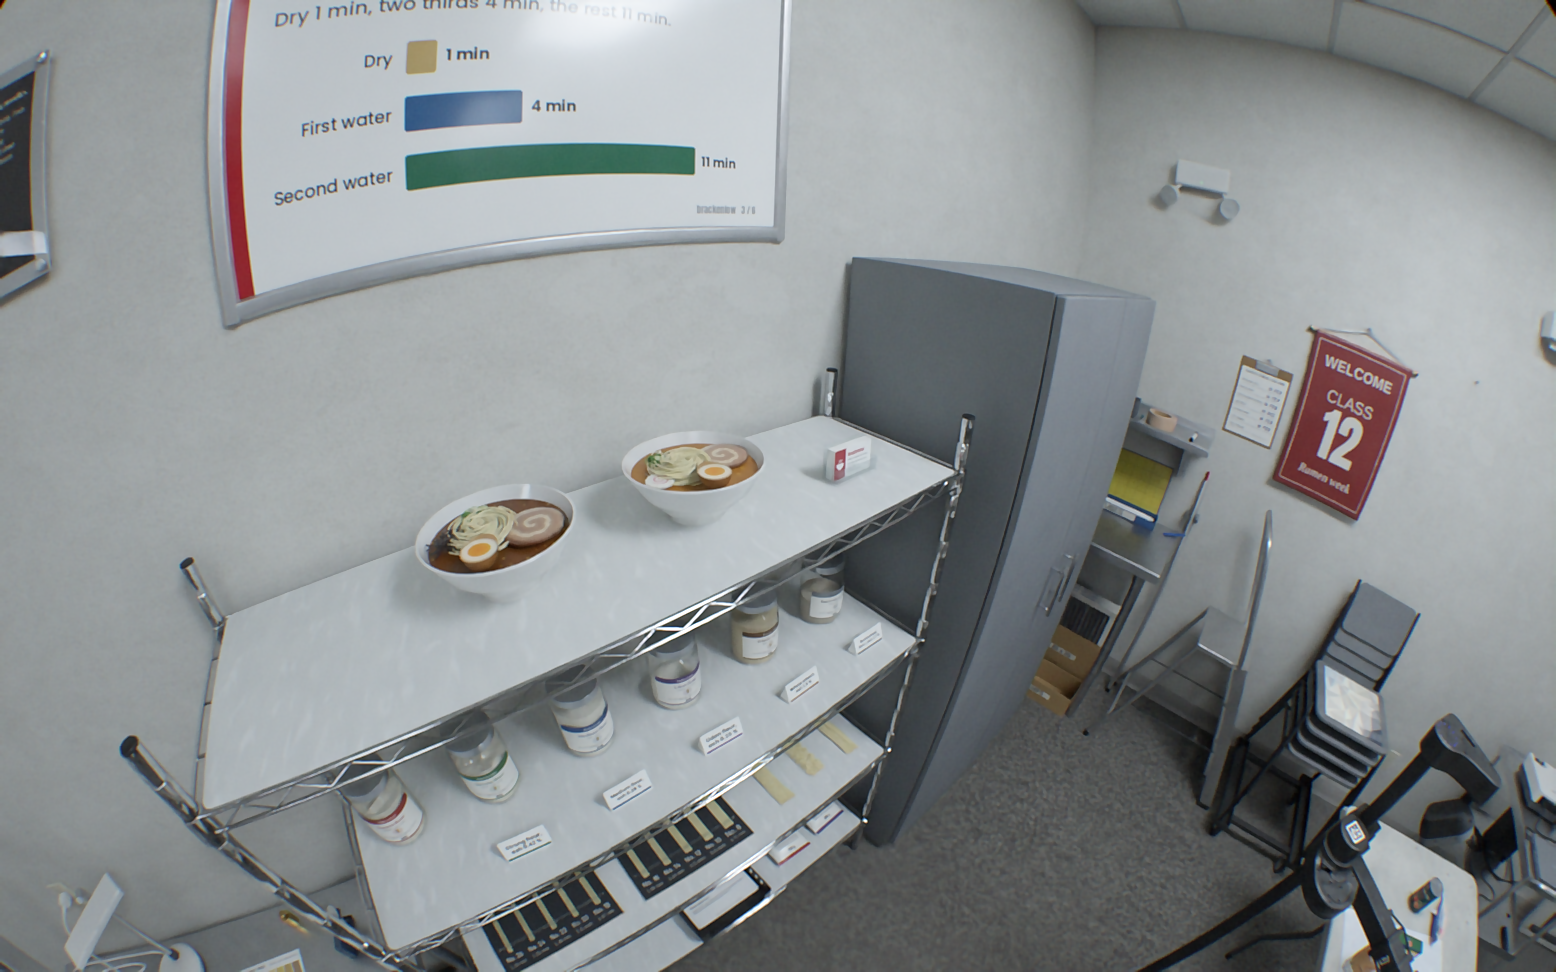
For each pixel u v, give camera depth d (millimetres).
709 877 962
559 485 805
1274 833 1308
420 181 485
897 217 1077
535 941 765
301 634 456
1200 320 1582
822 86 805
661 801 737
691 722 884
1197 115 1260
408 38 380
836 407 1186
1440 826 272
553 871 604
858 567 1285
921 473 882
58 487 235
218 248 333
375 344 534
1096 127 1601
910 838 1645
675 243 772
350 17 316
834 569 1060
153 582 372
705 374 915
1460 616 824
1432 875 412
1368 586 1161
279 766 305
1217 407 1628
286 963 459
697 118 690
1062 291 775
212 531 433
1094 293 888
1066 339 769
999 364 846
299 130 349
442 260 544
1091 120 1588
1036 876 1444
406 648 470
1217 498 1716
